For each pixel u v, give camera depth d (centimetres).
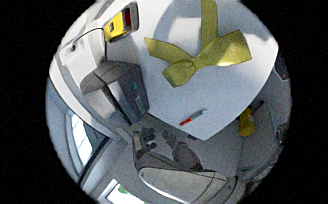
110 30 7.7
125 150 68.4
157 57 13.2
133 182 43.4
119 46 15.3
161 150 33.8
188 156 6.8
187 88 15.0
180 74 11.3
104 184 27.6
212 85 11.5
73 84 14.5
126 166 55.6
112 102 15.1
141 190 37.6
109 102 14.3
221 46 5.4
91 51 15.8
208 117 17.1
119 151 61.5
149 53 13.3
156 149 34.1
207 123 18.8
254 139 44.0
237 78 8.0
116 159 58.4
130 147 71.7
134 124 42.8
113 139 50.0
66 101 11.6
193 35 7.5
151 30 9.3
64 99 10.3
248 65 5.6
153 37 10.3
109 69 16.0
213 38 6.3
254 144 39.7
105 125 40.7
